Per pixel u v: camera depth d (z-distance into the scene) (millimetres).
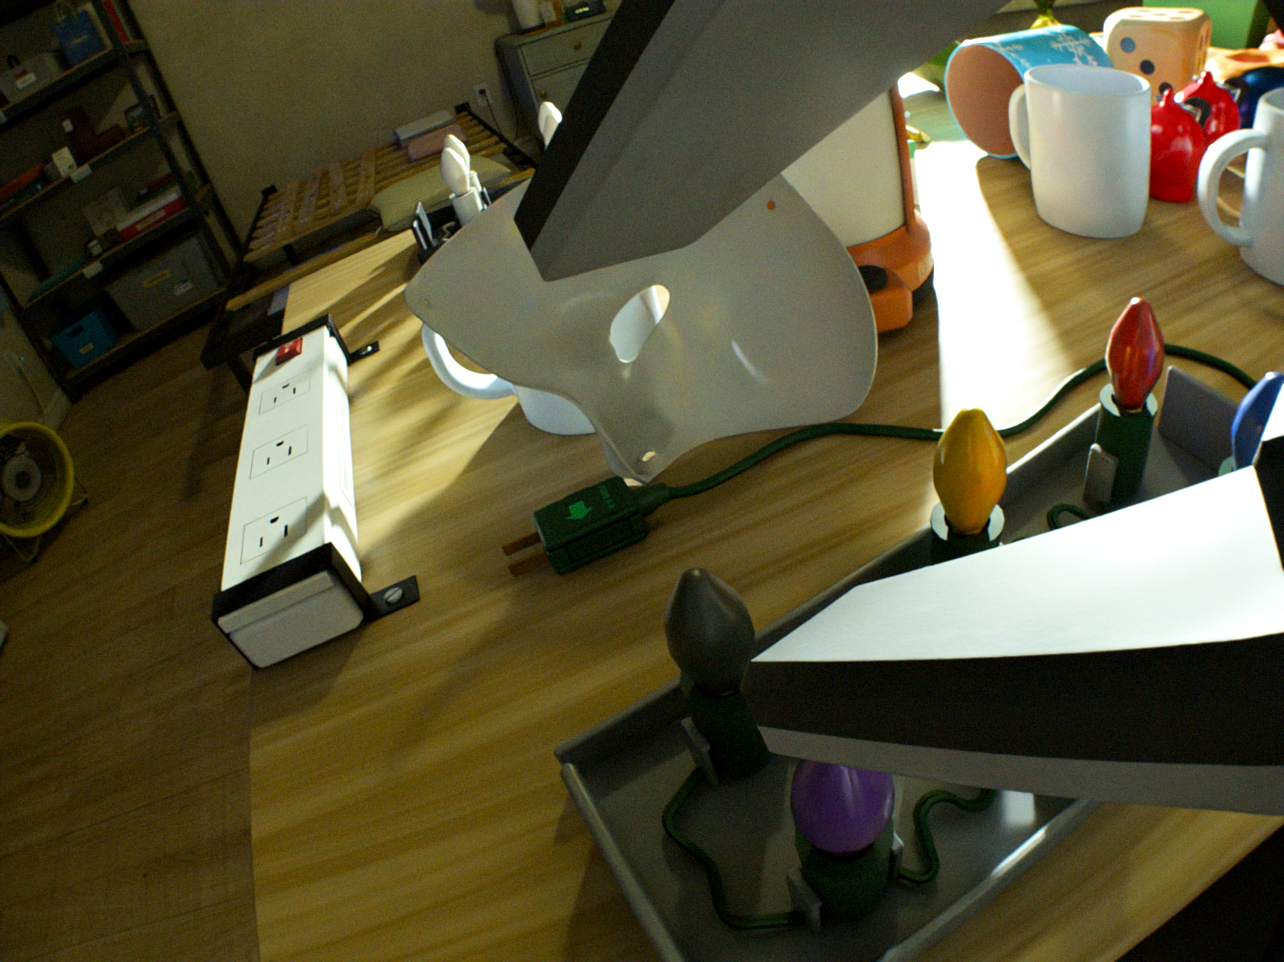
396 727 269
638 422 332
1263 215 310
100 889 1066
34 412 2667
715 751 206
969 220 445
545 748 248
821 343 324
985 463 187
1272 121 282
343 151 3245
